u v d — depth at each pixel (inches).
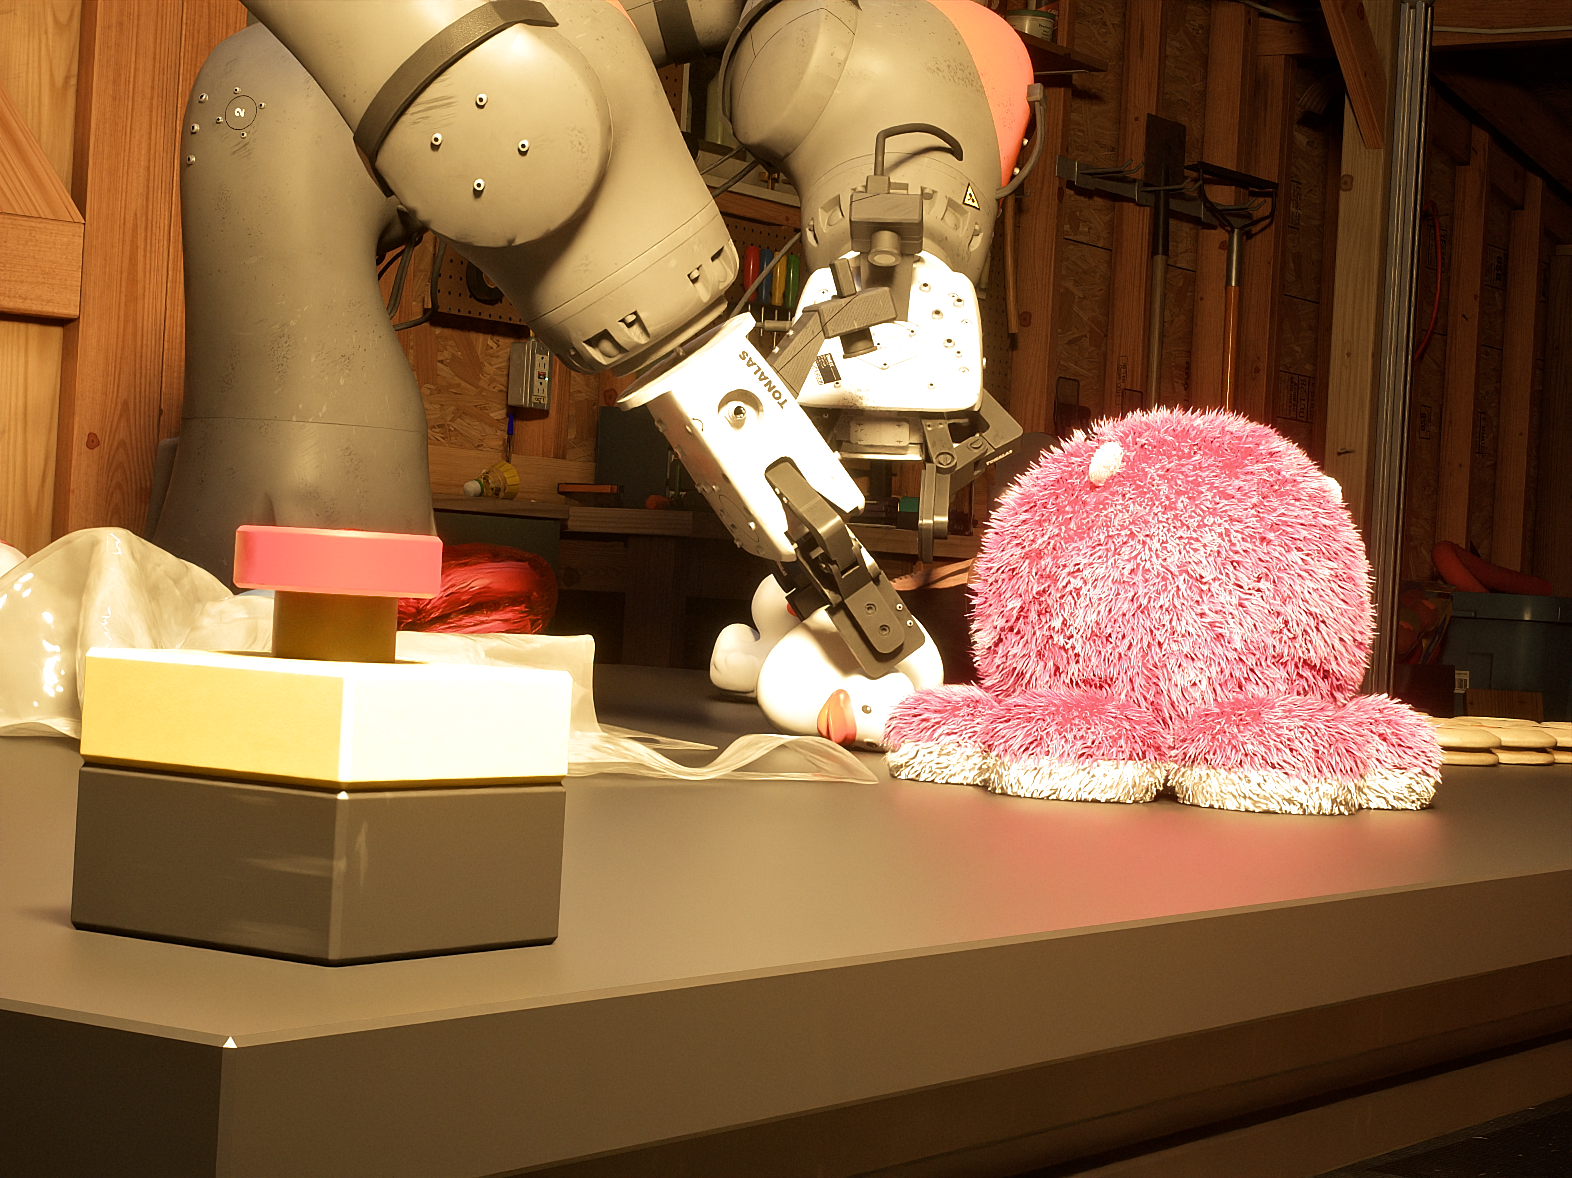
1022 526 48.32
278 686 22.30
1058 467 48.88
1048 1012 27.17
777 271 219.71
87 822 23.29
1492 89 314.74
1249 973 30.72
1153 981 28.91
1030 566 47.74
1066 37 256.85
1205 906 30.37
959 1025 25.85
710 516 181.57
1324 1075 34.56
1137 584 46.57
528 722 23.69
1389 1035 34.97
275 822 22.28
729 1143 23.73
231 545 81.86
